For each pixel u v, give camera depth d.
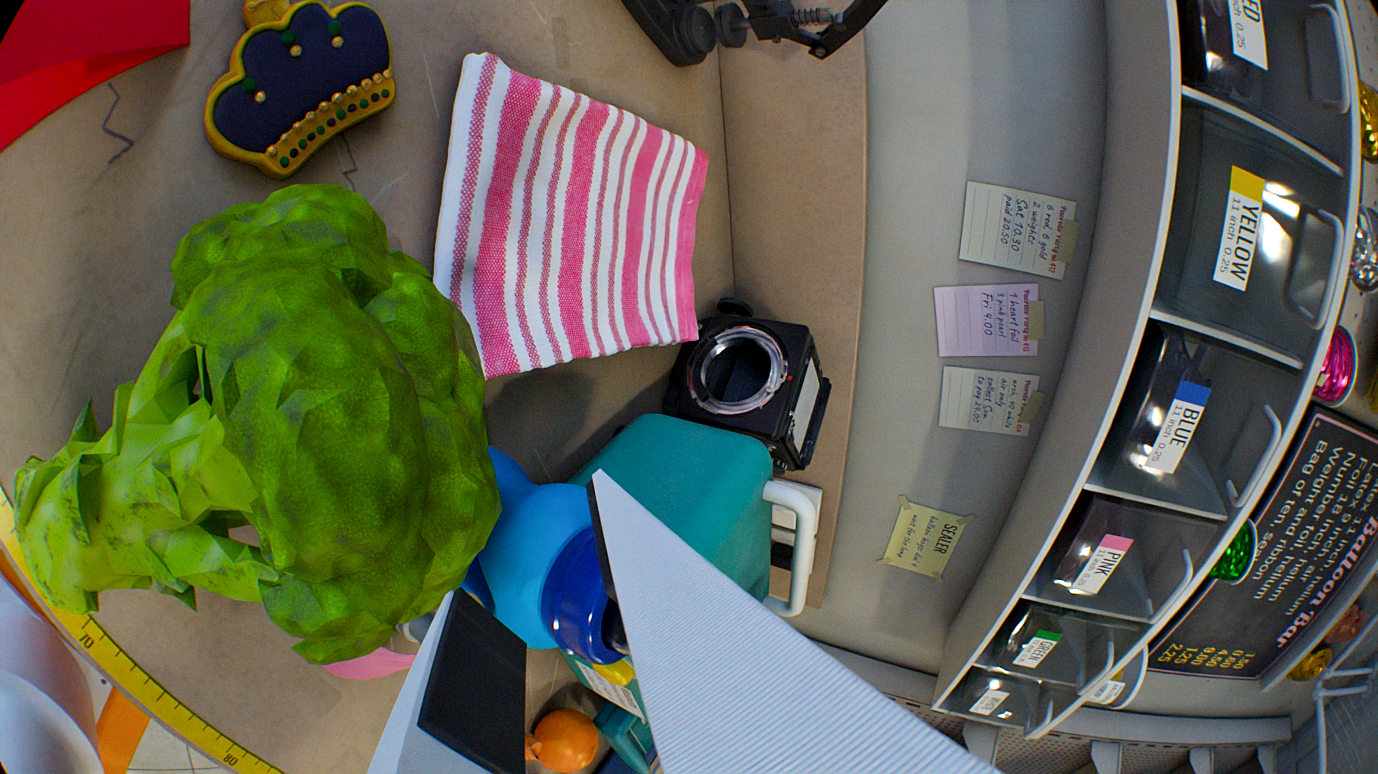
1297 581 0.242
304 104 0.115
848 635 0.776
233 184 0.106
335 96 0.125
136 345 0.084
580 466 0.338
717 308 0.474
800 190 0.415
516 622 0.155
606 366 0.343
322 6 0.101
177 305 0.059
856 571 0.678
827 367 0.503
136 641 0.077
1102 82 0.235
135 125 0.058
